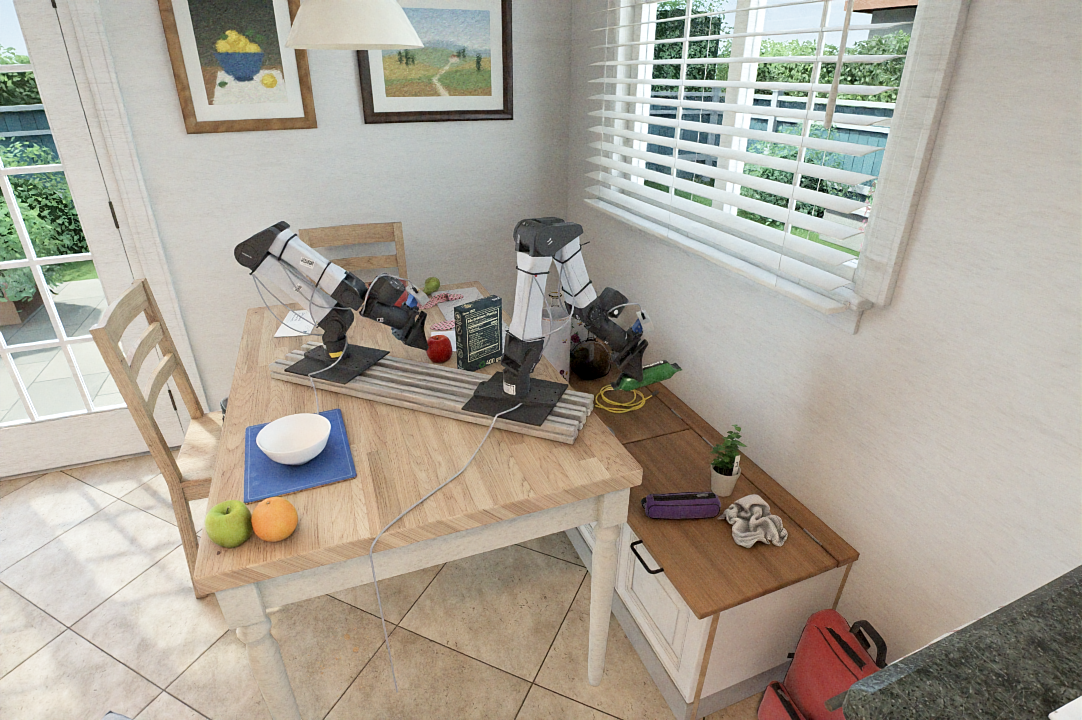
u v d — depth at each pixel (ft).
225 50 6.429
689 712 4.643
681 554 4.513
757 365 5.354
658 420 6.279
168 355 5.812
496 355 5.305
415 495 3.648
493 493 3.673
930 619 3.988
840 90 3.612
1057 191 2.871
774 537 4.583
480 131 7.913
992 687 1.956
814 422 4.786
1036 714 1.859
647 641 5.143
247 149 6.969
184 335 7.537
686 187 5.389
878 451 4.218
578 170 8.300
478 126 7.875
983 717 1.859
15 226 6.420
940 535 3.828
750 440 5.622
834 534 4.704
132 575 6.109
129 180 6.586
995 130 3.105
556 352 6.649
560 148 8.435
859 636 4.207
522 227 4.011
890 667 2.079
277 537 3.179
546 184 8.595
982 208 3.248
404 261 7.859
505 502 3.597
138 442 7.991
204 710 4.791
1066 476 3.037
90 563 6.240
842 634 4.110
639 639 5.265
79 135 6.277
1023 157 2.995
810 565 4.402
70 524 6.786
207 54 6.381
